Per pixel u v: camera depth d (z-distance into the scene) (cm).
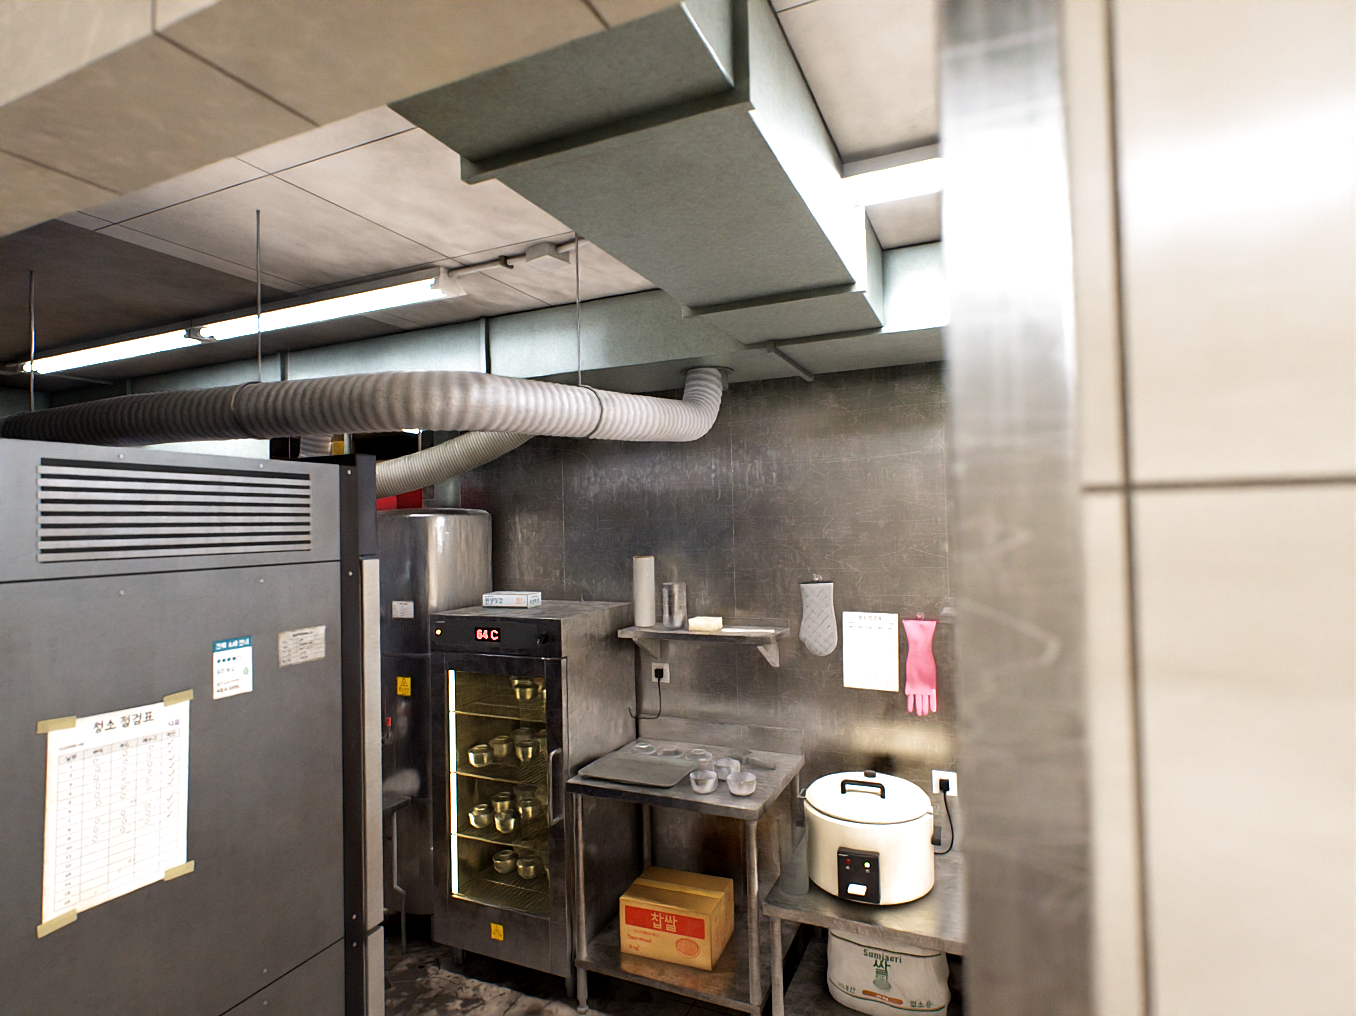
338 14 43.6
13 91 51.3
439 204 186.3
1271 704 21.7
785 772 275.5
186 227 196.7
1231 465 22.2
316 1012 151.0
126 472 121.3
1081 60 24.0
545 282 247.3
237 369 346.0
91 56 47.4
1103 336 23.7
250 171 167.1
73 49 48.3
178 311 270.1
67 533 113.4
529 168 115.3
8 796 105.9
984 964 24.6
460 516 329.0
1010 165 24.6
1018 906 24.2
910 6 118.2
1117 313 23.5
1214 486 22.4
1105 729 23.5
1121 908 23.2
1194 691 22.5
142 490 123.6
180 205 183.5
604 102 101.6
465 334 289.9
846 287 182.1
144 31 45.1
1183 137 22.8
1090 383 23.8
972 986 24.7
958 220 25.2
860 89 140.7
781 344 236.5
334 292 249.0
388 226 199.0
